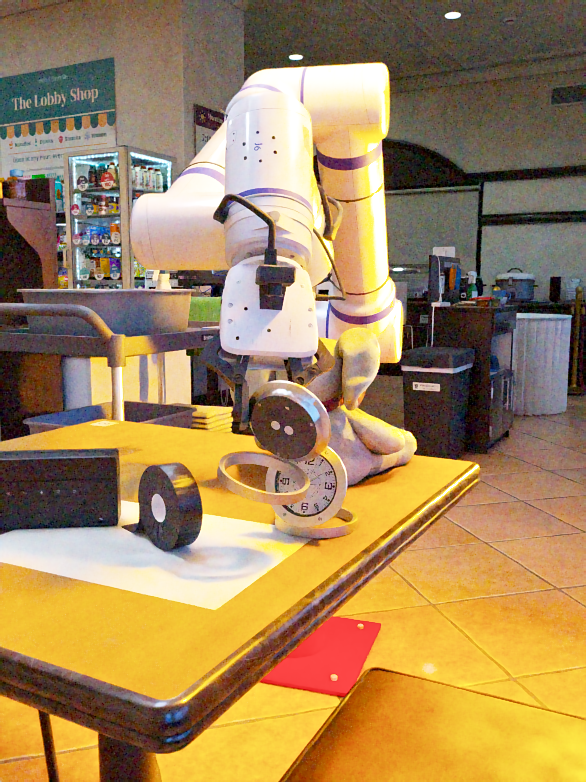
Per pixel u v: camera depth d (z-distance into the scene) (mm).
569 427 5143
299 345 752
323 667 1893
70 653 530
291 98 828
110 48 5454
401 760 802
